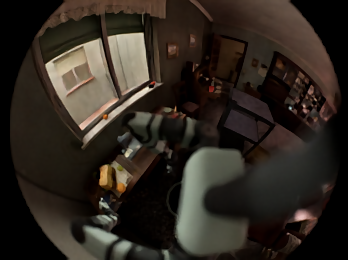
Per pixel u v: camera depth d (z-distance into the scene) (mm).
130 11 341
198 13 1061
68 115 433
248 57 1989
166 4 524
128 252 71
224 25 1639
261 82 2236
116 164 757
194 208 150
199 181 187
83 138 600
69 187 416
